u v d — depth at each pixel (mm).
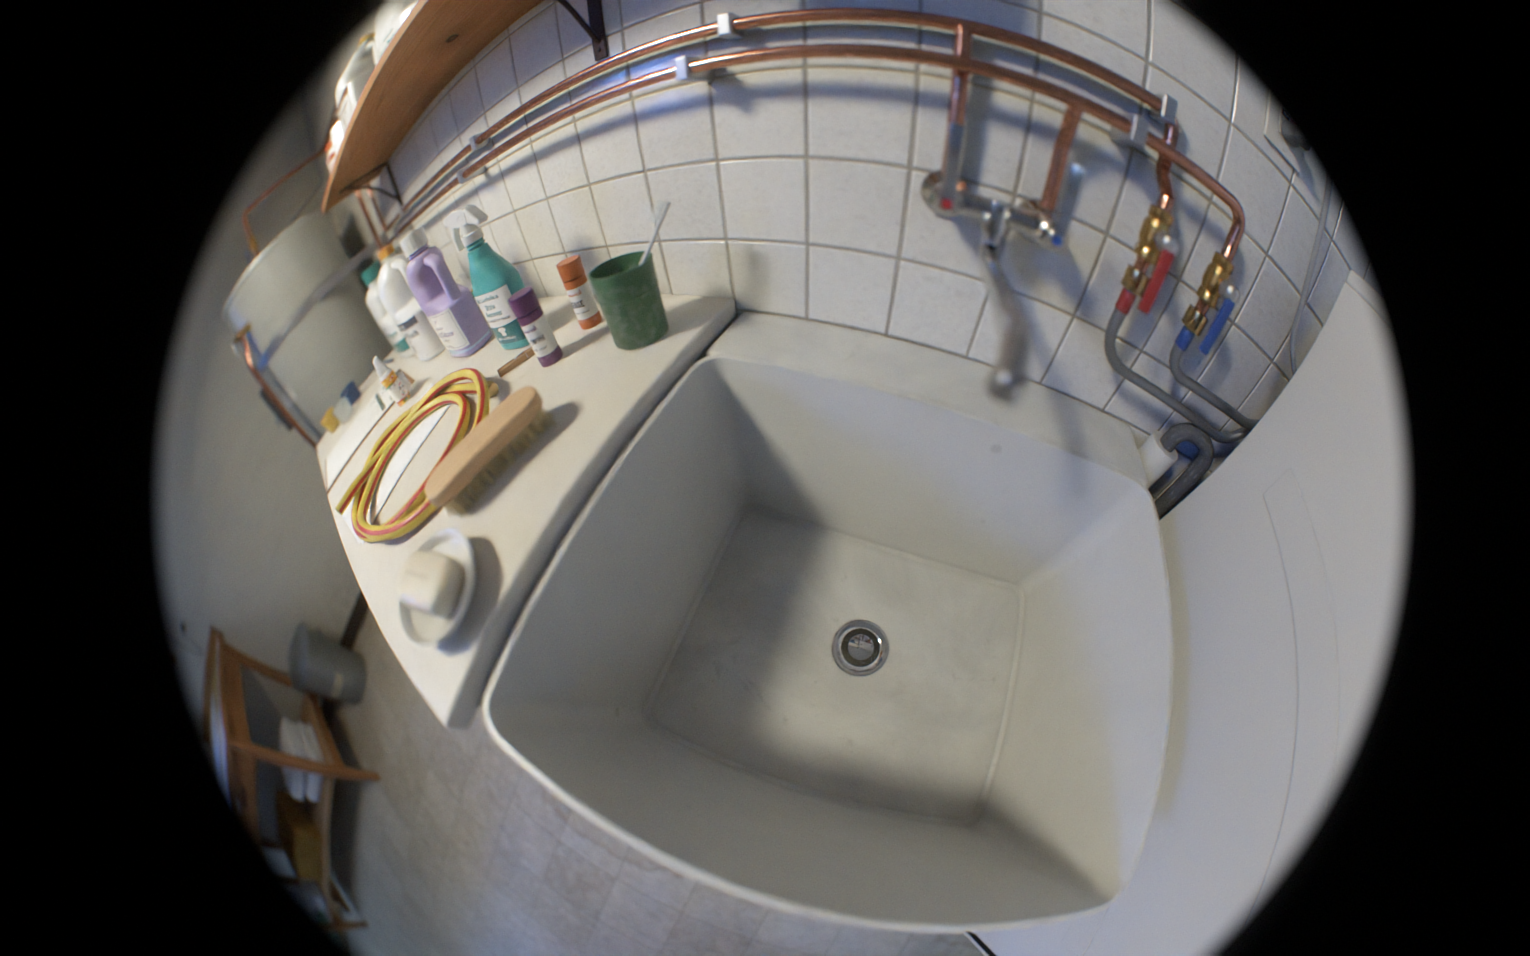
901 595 559
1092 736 242
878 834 288
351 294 467
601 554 330
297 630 511
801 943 493
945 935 449
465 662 201
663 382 380
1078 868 135
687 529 490
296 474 570
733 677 499
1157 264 150
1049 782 264
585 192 360
